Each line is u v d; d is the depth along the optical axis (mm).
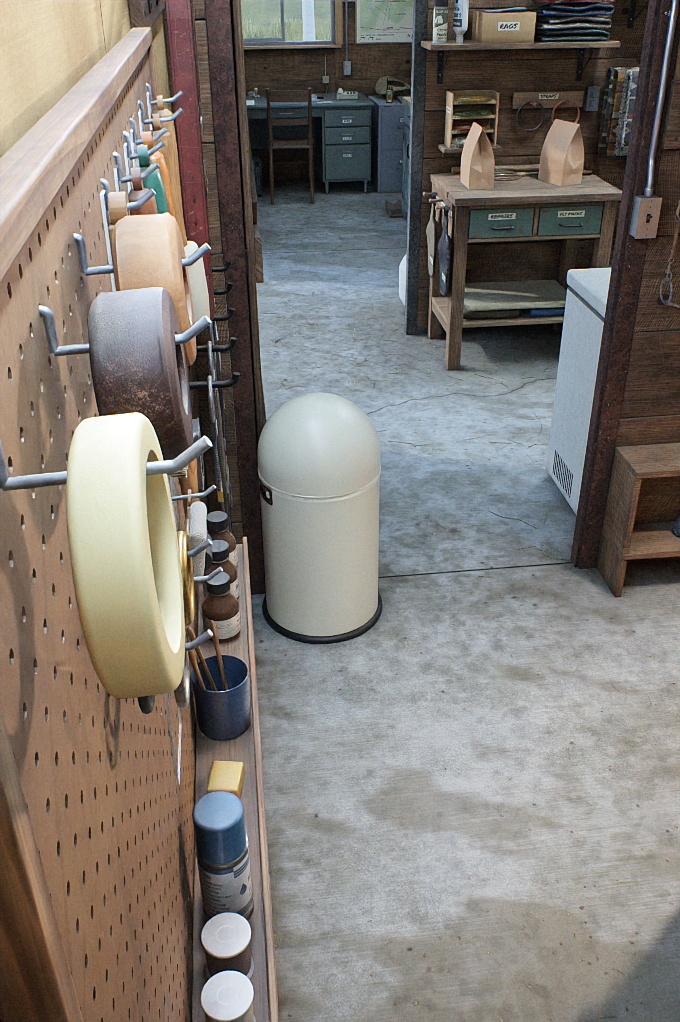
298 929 2043
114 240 517
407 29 8172
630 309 2750
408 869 2175
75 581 296
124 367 404
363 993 1916
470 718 2601
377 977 1946
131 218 529
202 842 906
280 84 8281
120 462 306
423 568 3233
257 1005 895
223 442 2161
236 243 2512
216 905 947
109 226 669
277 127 8394
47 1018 349
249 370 2701
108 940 483
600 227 4472
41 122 528
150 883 670
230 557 1498
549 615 3000
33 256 416
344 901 2102
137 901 599
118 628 300
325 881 2148
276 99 7462
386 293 5822
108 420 327
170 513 383
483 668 2781
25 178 396
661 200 2548
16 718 333
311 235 7021
